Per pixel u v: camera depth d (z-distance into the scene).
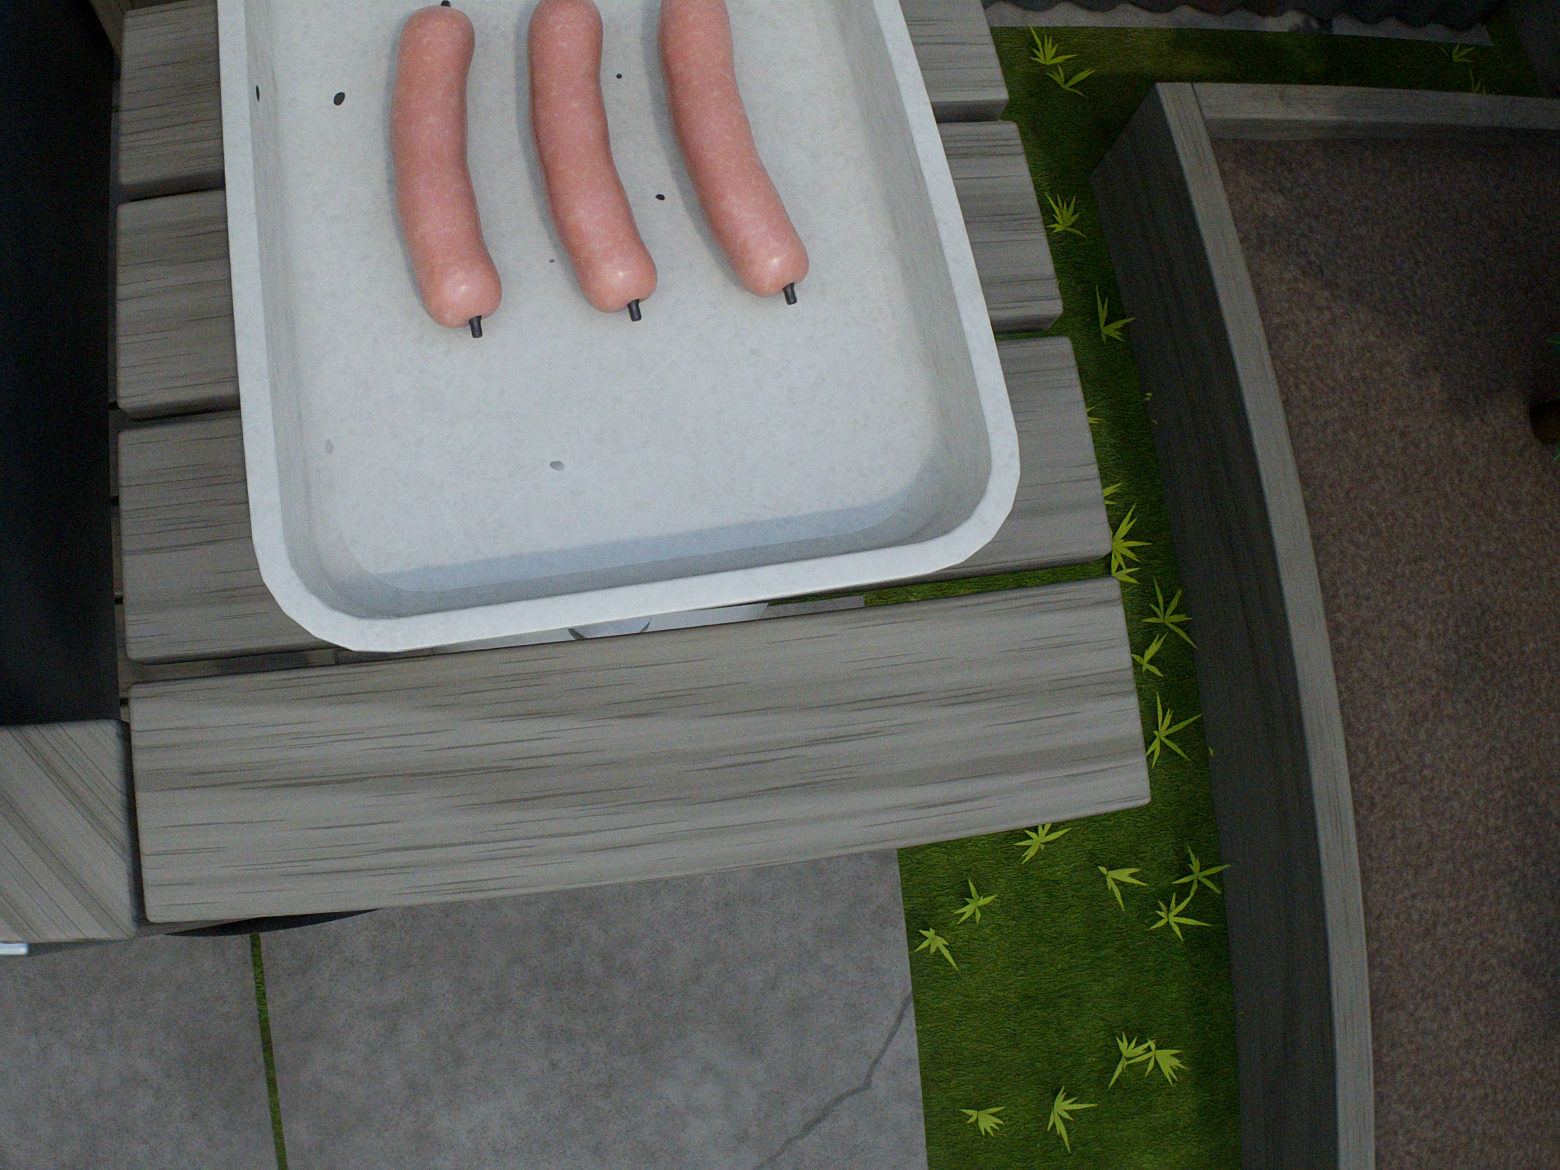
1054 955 1.178
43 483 0.536
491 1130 1.150
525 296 0.449
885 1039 1.164
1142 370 1.294
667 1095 1.156
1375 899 1.028
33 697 0.497
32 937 0.407
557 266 0.452
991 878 1.197
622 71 0.469
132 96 0.473
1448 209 1.181
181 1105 1.155
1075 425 0.441
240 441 0.442
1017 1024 1.165
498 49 0.471
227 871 0.411
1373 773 1.056
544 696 0.423
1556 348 0.979
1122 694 0.420
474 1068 1.164
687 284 0.450
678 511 0.432
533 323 0.447
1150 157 1.203
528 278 0.451
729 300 0.448
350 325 0.448
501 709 0.422
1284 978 1.060
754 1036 1.167
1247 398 1.091
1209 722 1.210
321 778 0.418
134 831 0.423
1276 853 1.080
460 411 0.441
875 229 0.453
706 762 0.418
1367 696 1.072
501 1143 1.147
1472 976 1.011
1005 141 0.465
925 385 0.438
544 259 0.452
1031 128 1.368
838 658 0.424
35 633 0.509
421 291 0.432
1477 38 1.409
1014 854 1.201
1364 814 1.050
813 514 0.432
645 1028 1.170
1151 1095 1.144
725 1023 1.170
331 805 0.416
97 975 1.183
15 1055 1.164
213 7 0.481
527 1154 1.145
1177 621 1.234
